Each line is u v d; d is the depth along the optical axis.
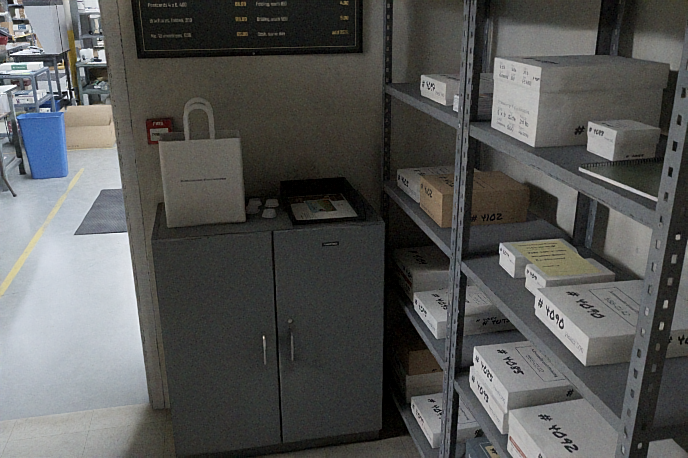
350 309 2.288
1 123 7.407
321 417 2.416
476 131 1.620
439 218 2.044
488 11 2.398
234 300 2.184
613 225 1.823
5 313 3.587
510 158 2.417
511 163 2.412
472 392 1.848
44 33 8.441
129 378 2.968
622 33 1.719
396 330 2.633
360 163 2.563
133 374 2.999
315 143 2.498
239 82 2.363
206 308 2.173
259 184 2.506
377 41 2.417
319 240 2.175
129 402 2.793
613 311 1.355
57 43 8.594
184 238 2.085
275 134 2.454
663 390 1.196
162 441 2.546
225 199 2.183
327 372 2.356
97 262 4.267
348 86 2.451
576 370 1.262
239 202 2.197
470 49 1.613
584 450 1.438
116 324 3.458
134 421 2.668
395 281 2.566
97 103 9.220
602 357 1.271
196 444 2.343
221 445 2.366
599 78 1.374
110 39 2.228
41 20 8.384
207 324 2.193
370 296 2.287
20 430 2.617
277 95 2.407
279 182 2.520
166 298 2.132
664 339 1.025
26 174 6.399
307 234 2.159
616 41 1.672
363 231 2.198
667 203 0.953
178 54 2.276
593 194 1.143
